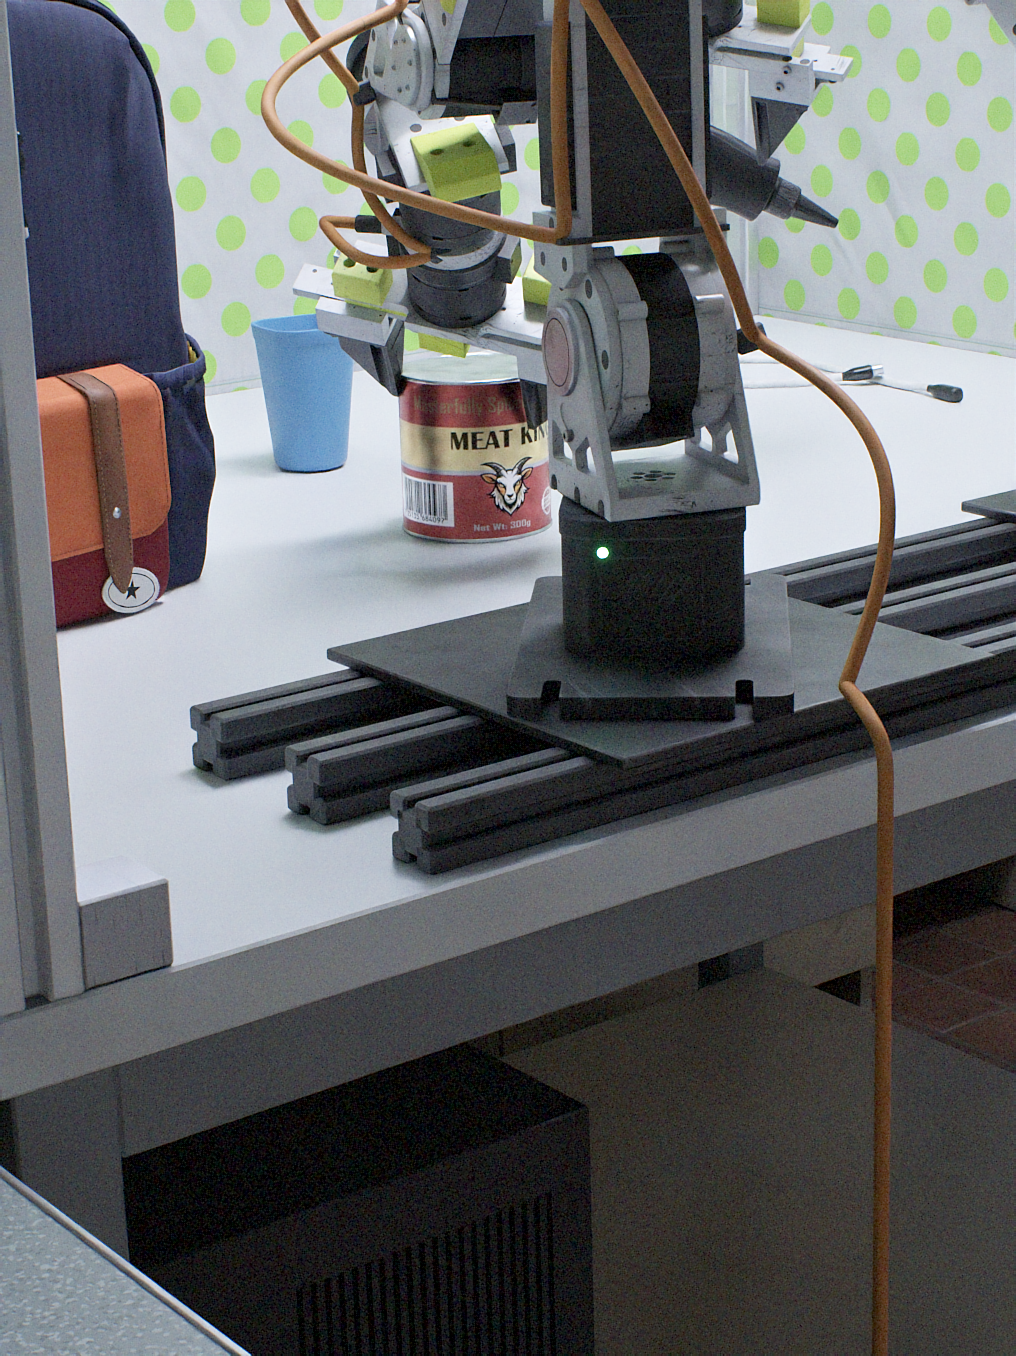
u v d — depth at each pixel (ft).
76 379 4.977
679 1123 7.549
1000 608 4.785
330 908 3.675
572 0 4.068
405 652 4.396
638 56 4.126
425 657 4.366
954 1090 7.694
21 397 3.192
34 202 4.879
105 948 3.434
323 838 3.934
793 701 4.026
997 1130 7.451
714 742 3.959
